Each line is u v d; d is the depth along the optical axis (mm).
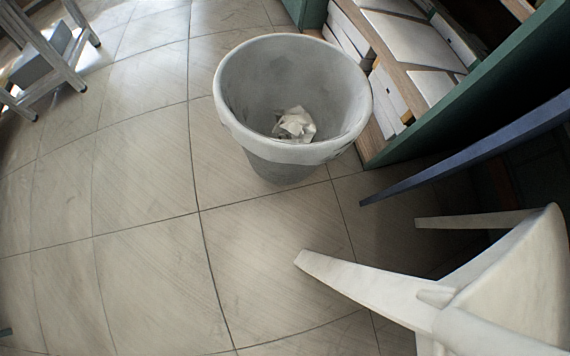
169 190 518
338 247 538
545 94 265
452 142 509
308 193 571
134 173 514
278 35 339
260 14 798
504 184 505
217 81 287
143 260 453
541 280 124
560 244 147
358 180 604
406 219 590
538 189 395
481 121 367
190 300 445
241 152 579
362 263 534
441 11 415
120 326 382
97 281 405
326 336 463
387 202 597
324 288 502
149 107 582
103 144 522
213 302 454
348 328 476
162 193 513
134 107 574
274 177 481
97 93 571
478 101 247
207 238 499
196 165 550
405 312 149
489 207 609
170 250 474
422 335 130
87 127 527
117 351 354
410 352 466
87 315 365
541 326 108
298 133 488
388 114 510
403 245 564
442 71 365
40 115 501
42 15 731
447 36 419
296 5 599
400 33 378
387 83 462
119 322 385
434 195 631
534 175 405
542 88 228
